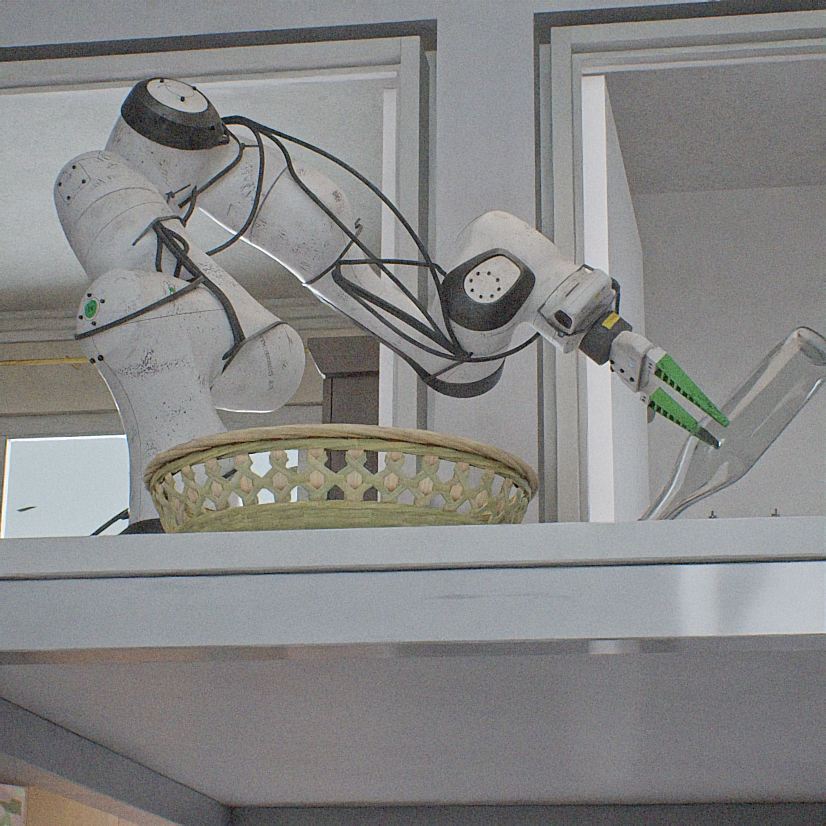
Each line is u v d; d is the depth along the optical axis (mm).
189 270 1988
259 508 1415
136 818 2248
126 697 1746
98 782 2014
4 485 5994
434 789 2368
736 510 4898
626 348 2221
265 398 2019
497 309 2215
